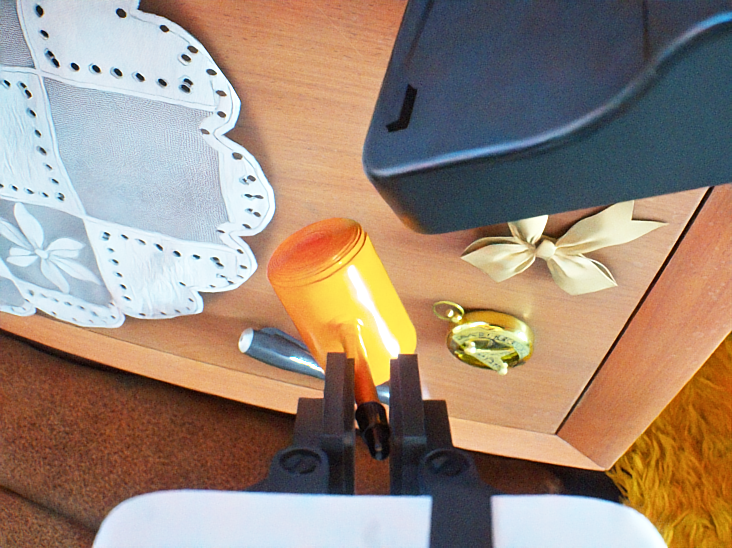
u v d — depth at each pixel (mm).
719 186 333
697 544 665
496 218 180
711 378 752
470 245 376
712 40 134
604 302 413
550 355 464
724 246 365
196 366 544
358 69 305
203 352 524
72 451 781
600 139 156
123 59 307
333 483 163
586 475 966
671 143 155
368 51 297
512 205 175
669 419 749
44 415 800
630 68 149
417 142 176
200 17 291
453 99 180
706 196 342
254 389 559
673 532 678
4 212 418
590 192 169
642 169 162
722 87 142
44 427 787
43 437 777
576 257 374
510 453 593
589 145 158
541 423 543
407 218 185
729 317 412
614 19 165
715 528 681
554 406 519
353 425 183
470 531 122
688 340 434
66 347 564
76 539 717
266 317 470
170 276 439
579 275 380
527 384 497
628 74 149
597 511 132
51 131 347
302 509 125
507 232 376
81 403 825
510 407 527
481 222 181
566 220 364
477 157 166
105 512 750
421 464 164
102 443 799
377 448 178
